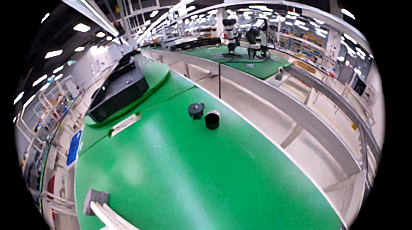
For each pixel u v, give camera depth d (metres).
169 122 0.432
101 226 0.121
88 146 0.386
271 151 0.286
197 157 0.316
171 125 0.419
